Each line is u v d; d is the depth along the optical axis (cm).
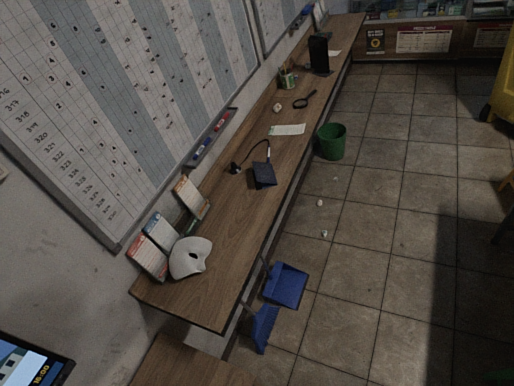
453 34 309.4
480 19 289.4
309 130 148.8
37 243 72.1
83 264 84.7
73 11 69.9
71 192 77.0
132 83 89.2
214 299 99.6
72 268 81.7
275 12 166.9
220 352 170.0
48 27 65.5
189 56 109.9
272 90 178.0
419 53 337.7
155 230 105.9
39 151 68.2
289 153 140.5
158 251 107.1
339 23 232.8
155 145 101.6
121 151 89.5
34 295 72.9
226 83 134.2
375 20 330.2
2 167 60.9
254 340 171.1
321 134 268.8
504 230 174.1
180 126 111.4
